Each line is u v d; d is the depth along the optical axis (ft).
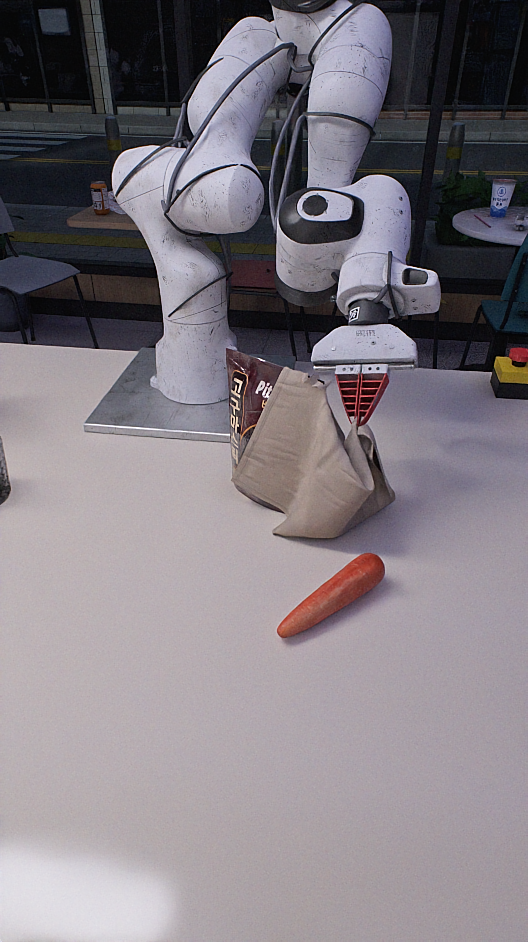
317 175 3.022
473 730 1.891
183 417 3.389
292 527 2.553
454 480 2.987
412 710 1.945
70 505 2.817
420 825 1.662
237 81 2.896
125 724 1.903
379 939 1.455
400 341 2.458
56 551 2.558
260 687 2.012
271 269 9.436
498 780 1.764
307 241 2.566
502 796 1.728
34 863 1.587
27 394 3.725
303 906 1.508
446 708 1.952
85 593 2.360
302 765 1.796
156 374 3.769
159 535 2.642
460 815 1.684
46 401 3.652
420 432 3.364
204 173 2.814
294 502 2.667
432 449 3.220
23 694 1.993
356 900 1.519
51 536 2.637
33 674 2.056
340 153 2.938
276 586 2.391
